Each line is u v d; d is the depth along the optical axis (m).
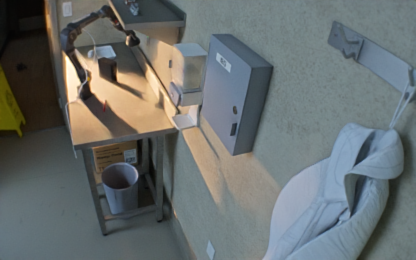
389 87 0.455
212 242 1.394
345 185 0.418
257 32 0.788
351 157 0.470
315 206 0.549
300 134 0.701
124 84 1.828
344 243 0.469
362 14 0.474
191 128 1.387
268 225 0.898
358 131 0.470
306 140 0.684
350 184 0.428
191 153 1.446
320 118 0.630
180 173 1.678
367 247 0.537
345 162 0.478
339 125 0.581
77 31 1.395
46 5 2.058
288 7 0.655
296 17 0.638
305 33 0.623
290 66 0.692
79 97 1.642
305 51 0.635
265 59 0.778
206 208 1.386
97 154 1.999
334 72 0.569
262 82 0.768
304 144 0.693
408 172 0.437
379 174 0.396
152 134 1.502
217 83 0.908
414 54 0.394
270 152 0.831
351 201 0.438
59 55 2.222
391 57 0.434
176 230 2.006
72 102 1.606
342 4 0.511
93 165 2.158
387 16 0.426
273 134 0.804
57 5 1.988
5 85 2.343
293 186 0.751
